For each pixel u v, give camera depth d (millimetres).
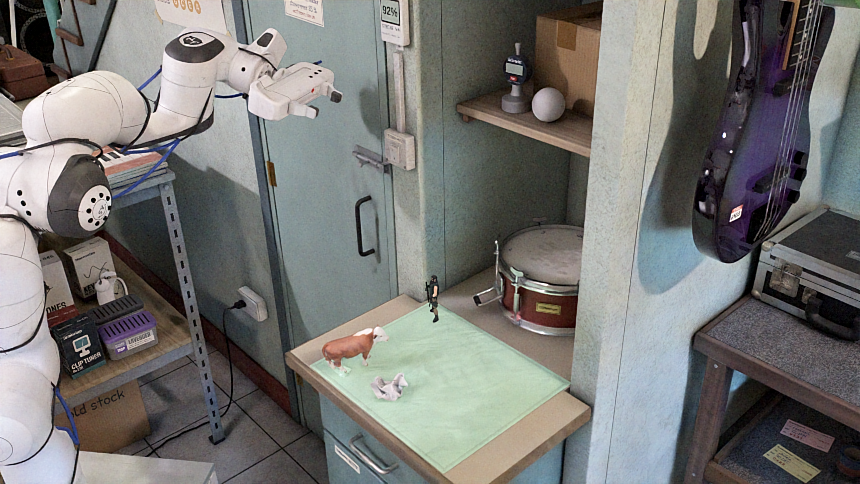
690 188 1377
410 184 1619
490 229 1813
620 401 1496
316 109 1381
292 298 2253
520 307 1630
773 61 1119
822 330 1589
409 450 1330
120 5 2466
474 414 1405
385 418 1401
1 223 1050
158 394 2688
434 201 1645
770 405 1854
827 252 1610
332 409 1569
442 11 1470
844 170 1814
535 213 1915
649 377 1550
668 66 1180
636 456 1652
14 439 1088
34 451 1151
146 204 2960
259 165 2096
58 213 1057
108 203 1112
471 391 1460
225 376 2766
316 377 1507
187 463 1504
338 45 1636
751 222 1266
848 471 1653
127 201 1974
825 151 1781
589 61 1452
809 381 1467
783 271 1627
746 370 1540
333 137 1778
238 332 2692
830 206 1869
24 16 3428
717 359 1585
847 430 1803
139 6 2355
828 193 1861
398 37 1449
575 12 1534
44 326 1138
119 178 1940
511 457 1312
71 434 1245
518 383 1478
